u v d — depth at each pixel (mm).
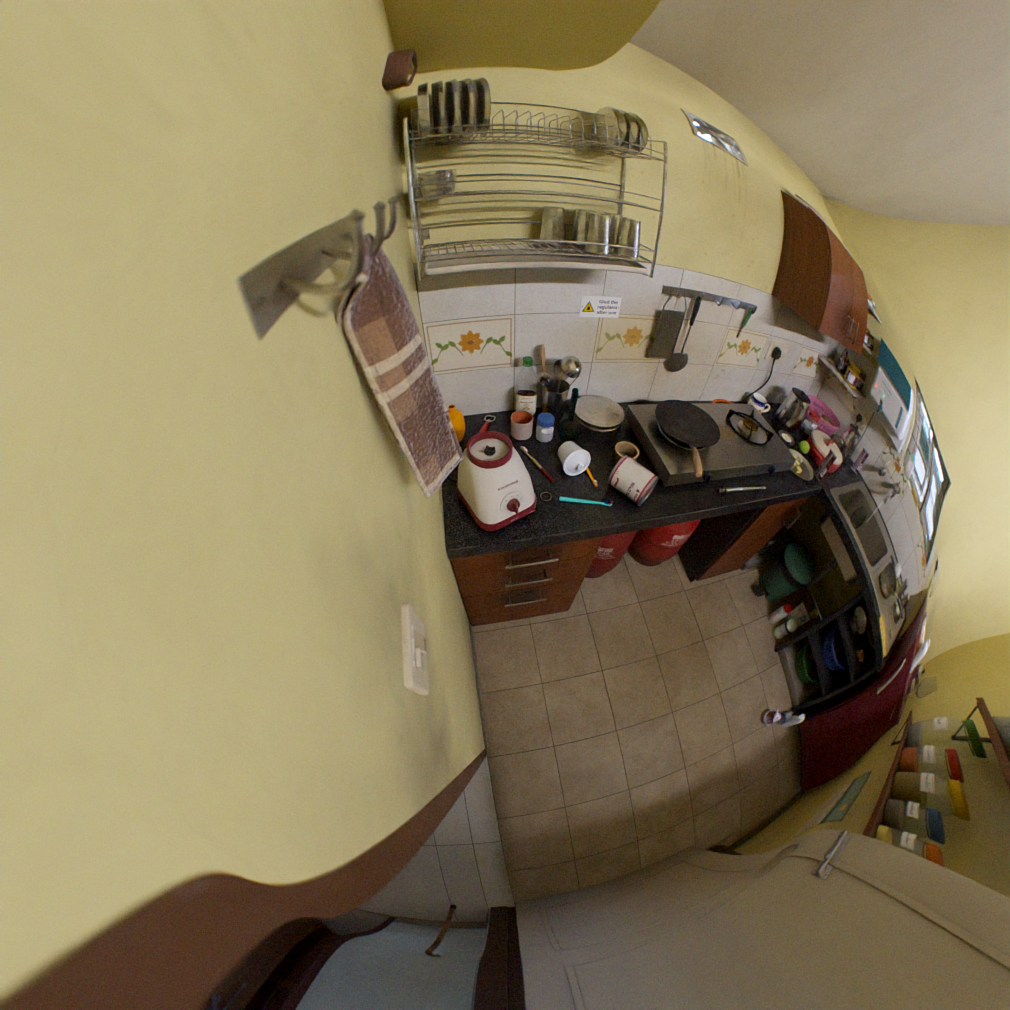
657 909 316
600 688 1424
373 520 293
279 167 85
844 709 714
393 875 127
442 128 374
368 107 163
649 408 1196
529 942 286
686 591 1686
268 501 129
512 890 831
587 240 668
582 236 716
